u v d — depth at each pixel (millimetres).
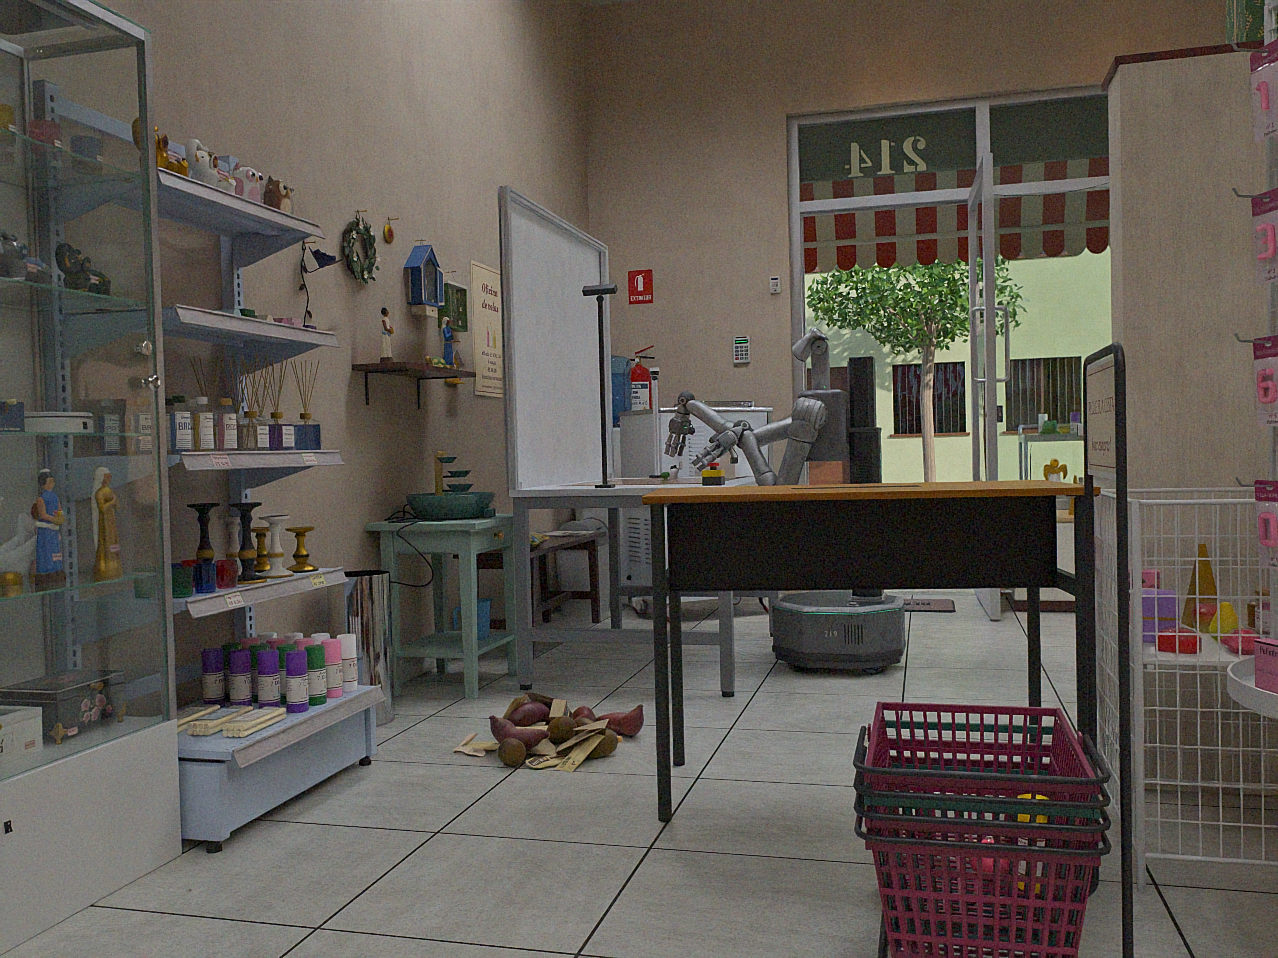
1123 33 5687
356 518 3775
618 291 6440
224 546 3064
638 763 2950
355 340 3791
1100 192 6777
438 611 4228
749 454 4097
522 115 5424
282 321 2814
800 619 4004
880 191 7059
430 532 3793
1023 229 6969
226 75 3112
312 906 2066
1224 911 1942
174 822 2331
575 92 6266
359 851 2347
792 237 6235
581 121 6367
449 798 2692
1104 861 2185
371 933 1945
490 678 4111
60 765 2029
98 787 2120
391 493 4025
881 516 2607
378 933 1943
